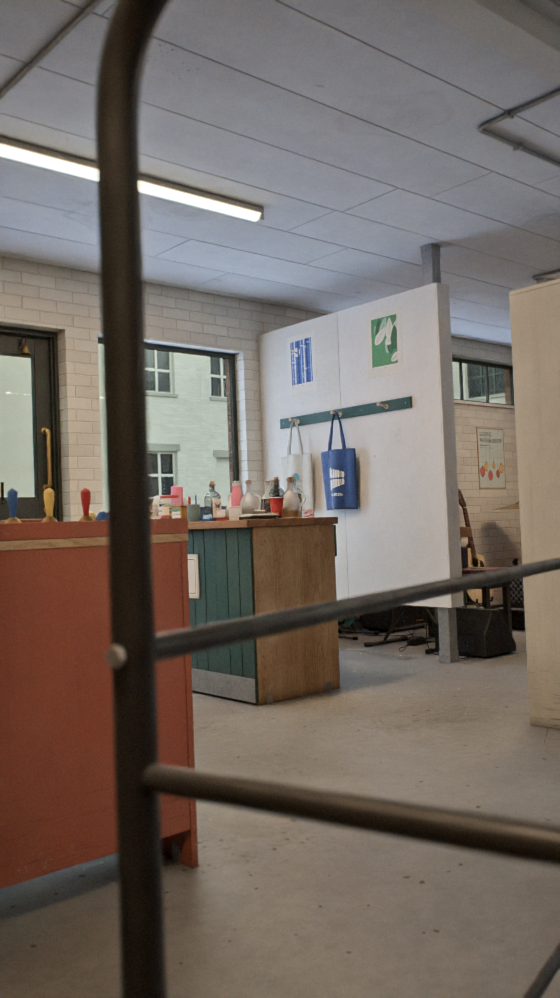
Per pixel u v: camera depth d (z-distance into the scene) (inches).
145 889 22.06
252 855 90.73
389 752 128.66
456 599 204.86
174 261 214.78
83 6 108.93
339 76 128.42
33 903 81.11
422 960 67.91
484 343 330.19
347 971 66.69
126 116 22.86
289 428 246.30
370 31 116.96
